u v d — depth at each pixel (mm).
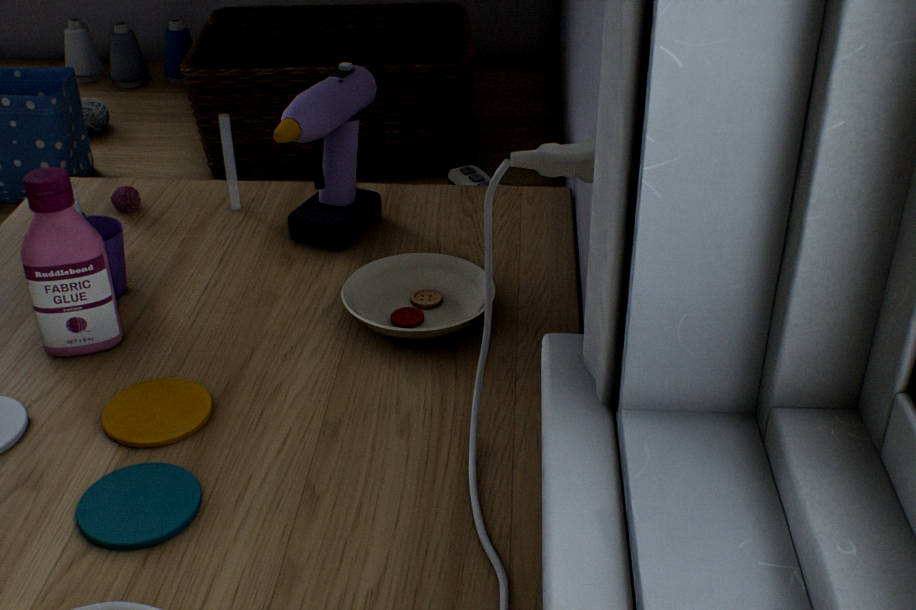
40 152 1306
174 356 838
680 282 512
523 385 799
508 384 800
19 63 1834
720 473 509
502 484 701
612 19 497
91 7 1802
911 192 450
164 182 1128
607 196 537
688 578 450
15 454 733
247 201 1085
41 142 1299
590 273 576
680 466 513
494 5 1755
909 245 451
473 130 1544
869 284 481
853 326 493
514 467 716
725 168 480
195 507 676
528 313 889
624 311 547
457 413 769
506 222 1038
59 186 772
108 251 886
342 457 727
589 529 490
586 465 530
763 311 518
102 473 715
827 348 501
